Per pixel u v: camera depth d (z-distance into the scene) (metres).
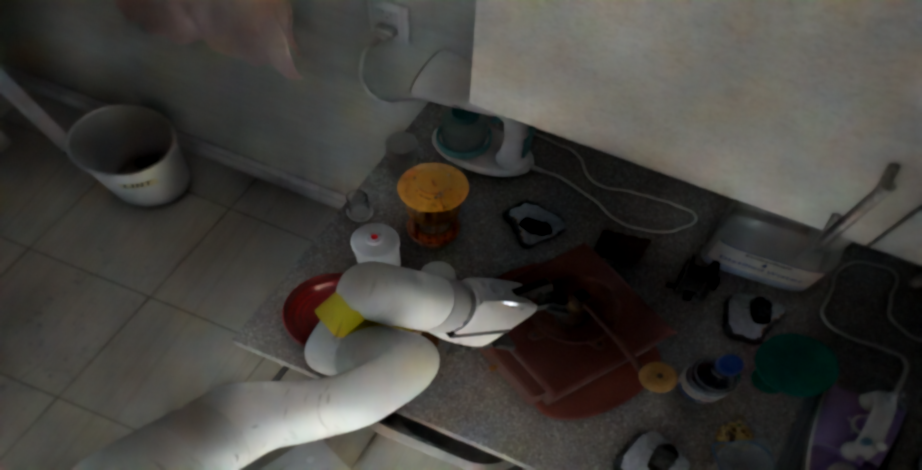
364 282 0.992
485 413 1.430
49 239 2.511
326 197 2.518
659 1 0.771
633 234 1.575
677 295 1.473
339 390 0.899
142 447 0.829
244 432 0.871
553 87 0.961
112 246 2.506
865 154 0.850
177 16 1.689
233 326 2.414
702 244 1.570
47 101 2.704
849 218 0.880
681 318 1.509
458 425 1.421
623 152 1.026
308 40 1.750
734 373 1.254
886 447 1.296
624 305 1.367
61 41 2.291
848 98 0.788
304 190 2.540
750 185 0.981
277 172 2.512
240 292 2.456
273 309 1.497
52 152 2.630
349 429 0.923
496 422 1.425
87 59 2.332
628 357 1.250
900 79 0.743
